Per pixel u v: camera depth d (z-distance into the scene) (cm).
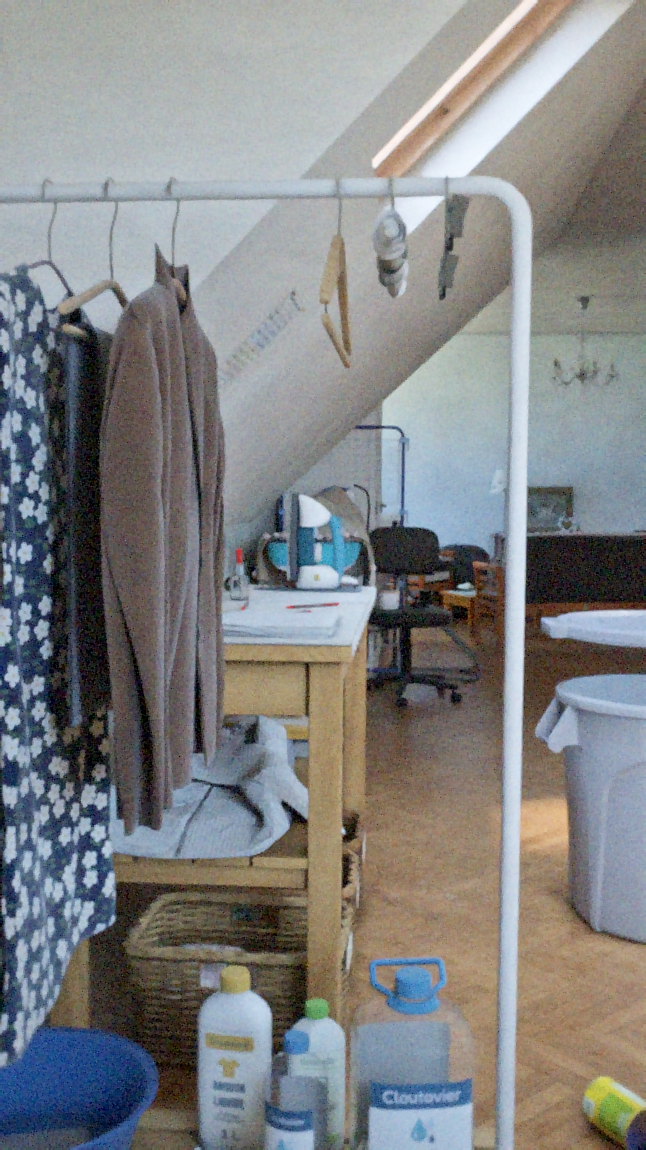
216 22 165.4
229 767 227.8
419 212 266.4
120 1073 162.4
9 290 126.3
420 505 969.9
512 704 141.2
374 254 254.3
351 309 286.7
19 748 128.5
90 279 169.7
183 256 168.2
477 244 377.3
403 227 123.7
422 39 163.1
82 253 169.5
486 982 228.8
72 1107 164.4
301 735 253.1
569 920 263.1
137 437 119.7
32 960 135.1
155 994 193.6
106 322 169.9
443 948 246.0
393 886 285.4
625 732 244.3
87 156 168.5
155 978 193.4
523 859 307.7
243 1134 154.4
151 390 120.5
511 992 143.9
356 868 237.9
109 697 150.6
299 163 165.8
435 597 926.2
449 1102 135.2
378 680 557.3
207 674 156.7
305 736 253.1
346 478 593.2
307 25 164.3
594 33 260.1
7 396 123.6
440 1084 134.9
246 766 224.7
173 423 134.9
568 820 267.7
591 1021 212.0
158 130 167.3
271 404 305.2
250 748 231.3
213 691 159.4
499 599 716.0
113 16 166.7
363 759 280.2
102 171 168.4
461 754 434.9
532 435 957.5
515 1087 187.9
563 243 623.4
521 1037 205.4
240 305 197.1
